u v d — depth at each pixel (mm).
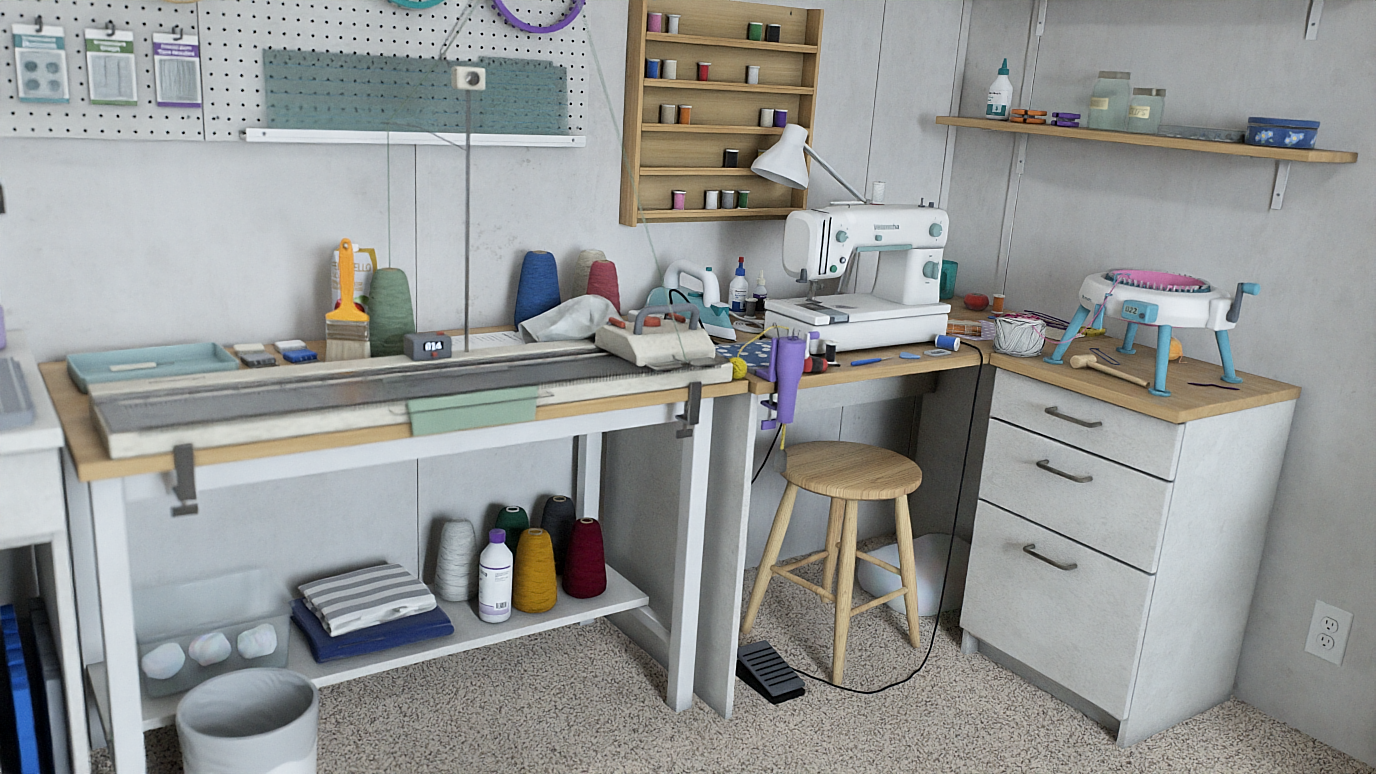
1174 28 2481
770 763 2182
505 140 2230
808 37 2641
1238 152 2198
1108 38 2620
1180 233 2521
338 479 2295
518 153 2329
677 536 2244
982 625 2556
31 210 1863
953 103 2994
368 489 2338
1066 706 2444
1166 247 2553
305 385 1743
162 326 2026
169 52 1890
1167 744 2326
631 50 2388
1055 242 2804
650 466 2450
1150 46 2534
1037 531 2396
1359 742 2310
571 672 2460
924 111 2949
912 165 2976
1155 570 2182
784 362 2052
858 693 2442
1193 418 2101
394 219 2217
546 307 2310
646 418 2089
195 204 2004
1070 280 2778
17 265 1873
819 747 2239
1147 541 2175
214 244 2040
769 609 2803
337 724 2212
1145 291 2199
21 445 1408
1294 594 2391
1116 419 2204
